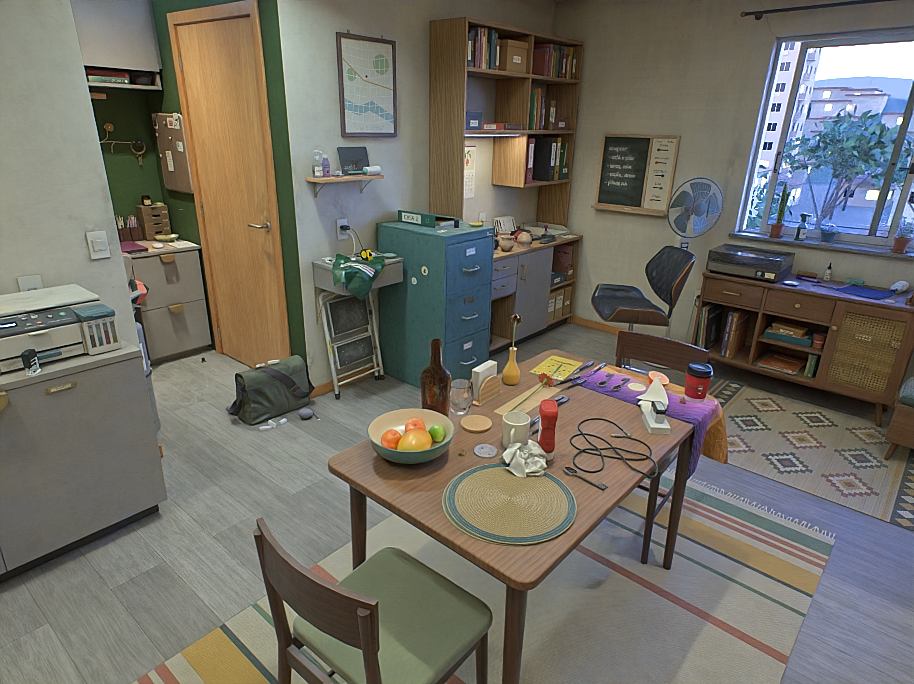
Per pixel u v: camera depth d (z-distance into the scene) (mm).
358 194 3503
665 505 2694
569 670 1881
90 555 2323
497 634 2000
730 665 1920
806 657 1966
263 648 1931
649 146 4262
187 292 4050
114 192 3992
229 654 1909
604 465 1635
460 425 1822
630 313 3382
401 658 1372
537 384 2132
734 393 3834
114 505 2356
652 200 4344
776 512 2680
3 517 2075
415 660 1368
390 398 3647
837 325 3409
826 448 3215
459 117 3620
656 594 2189
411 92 3618
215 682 1818
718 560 2369
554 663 1902
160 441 3117
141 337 3036
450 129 3690
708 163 4046
